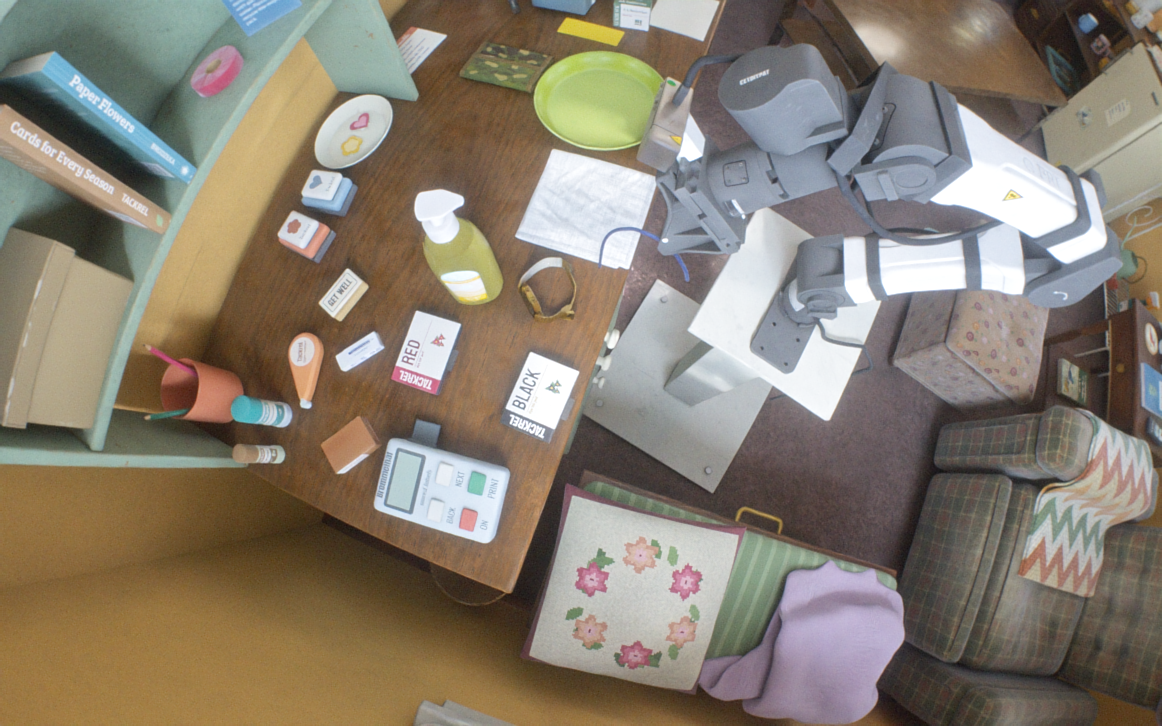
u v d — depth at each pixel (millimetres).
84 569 434
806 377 600
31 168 204
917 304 1269
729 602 838
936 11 1096
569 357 595
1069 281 273
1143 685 512
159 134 351
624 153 635
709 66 1520
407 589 1037
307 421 585
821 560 848
